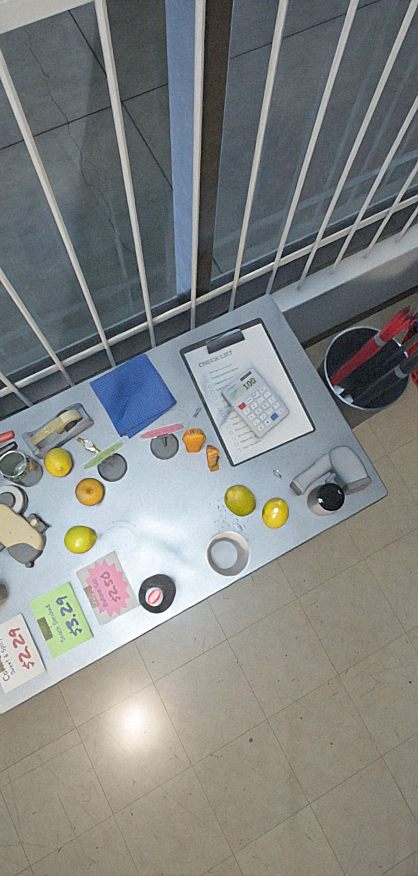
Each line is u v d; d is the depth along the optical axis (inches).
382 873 70.94
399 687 76.64
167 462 48.70
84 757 72.58
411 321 62.65
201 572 46.50
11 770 71.79
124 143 30.64
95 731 73.41
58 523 46.92
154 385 49.92
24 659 44.08
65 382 60.71
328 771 73.58
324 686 76.20
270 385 50.78
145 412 49.24
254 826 71.55
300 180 43.72
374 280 74.11
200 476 48.53
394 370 67.08
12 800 70.95
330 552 80.80
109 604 45.45
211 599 78.33
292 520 47.97
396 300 89.93
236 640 77.13
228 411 49.96
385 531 81.96
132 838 70.55
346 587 79.67
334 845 71.46
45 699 74.08
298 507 48.27
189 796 72.05
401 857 71.49
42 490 47.55
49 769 72.03
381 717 75.56
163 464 48.63
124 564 46.35
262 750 73.82
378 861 71.25
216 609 78.03
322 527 47.94
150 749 73.20
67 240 35.76
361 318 89.06
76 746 72.86
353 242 66.91
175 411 49.90
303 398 50.81
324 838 71.60
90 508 47.37
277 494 48.47
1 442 47.98
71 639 44.64
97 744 73.04
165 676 75.52
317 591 79.33
